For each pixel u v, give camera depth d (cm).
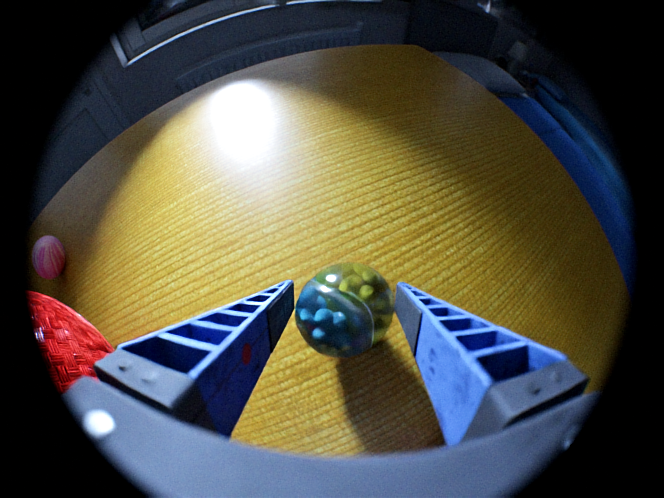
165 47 48.5
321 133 27.2
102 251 21.0
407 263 20.7
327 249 21.2
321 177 24.3
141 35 40.5
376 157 25.6
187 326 7.6
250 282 20.0
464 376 5.3
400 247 21.3
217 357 5.7
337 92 31.5
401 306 13.7
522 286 19.6
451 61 89.4
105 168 27.5
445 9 68.5
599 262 20.5
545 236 22.1
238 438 14.4
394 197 23.4
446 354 6.8
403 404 15.9
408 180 24.4
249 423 15.1
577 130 101.4
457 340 7.1
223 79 35.6
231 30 58.0
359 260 20.8
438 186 24.2
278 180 24.2
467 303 19.2
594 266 20.3
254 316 9.0
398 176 24.6
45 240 15.2
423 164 25.4
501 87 84.5
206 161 25.8
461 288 19.8
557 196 25.1
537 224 22.8
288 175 24.5
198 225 22.2
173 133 29.0
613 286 18.6
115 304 18.4
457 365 5.9
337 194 23.5
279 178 24.3
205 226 22.1
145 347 5.7
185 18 46.2
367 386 16.7
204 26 50.1
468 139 28.1
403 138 27.2
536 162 27.8
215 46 61.2
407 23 80.9
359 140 26.7
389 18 76.2
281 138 26.9
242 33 61.7
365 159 25.4
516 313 18.5
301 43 69.1
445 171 25.2
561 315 18.0
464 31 85.0
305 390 16.5
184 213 22.8
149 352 5.8
